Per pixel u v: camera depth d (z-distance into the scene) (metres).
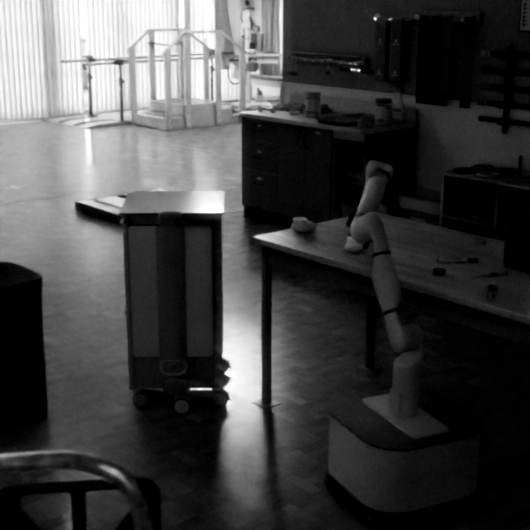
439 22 6.627
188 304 4.055
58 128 12.744
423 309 3.517
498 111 6.444
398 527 3.322
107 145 11.383
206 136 12.085
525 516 3.417
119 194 8.361
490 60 6.428
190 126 12.766
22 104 13.138
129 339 4.190
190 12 14.601
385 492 3.304
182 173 9.683
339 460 3.500
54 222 7.655
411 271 3.626
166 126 12.532
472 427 3.413
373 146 6.733
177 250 3.972
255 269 6.397
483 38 6.438
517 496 3.551
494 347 5.023
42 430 4.063
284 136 7.269
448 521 3.383
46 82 13.309
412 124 6.951
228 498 3.529
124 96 14.183
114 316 5.475
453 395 4.430
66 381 4.570
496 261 3.762
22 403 4.081
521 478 3.682
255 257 6.681
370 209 3.587
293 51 7.824
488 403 4.346
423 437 3.336
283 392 4.456
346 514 3.426
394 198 6.994
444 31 6.597
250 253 6.781
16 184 9.124
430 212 6.632
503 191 6.089
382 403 3.583
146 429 4.077
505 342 5.095
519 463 3.798
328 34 7.497
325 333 5.218
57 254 6.739
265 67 14.131
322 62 7.540
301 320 5.421
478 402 4.356
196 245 3.986
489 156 6.564
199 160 10.411
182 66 13.449
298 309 5.606
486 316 3.307
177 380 4.179
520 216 3.579
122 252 6.796
